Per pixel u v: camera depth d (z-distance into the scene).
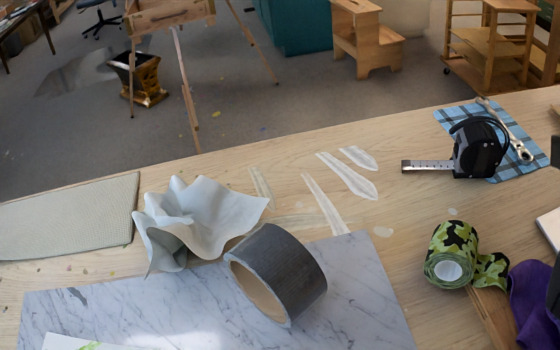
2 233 0.514
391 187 0.506
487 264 0.370
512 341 0.296
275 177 0.550
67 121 2.643
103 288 0.437
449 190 0.487
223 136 2.201
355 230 0.462
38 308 0.416
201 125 2.316
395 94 2.313
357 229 0.463
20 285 0.447
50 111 2.835
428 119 0.607
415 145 0.563
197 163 0.596
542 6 2.906
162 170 0.595
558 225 0.394
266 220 0.493
